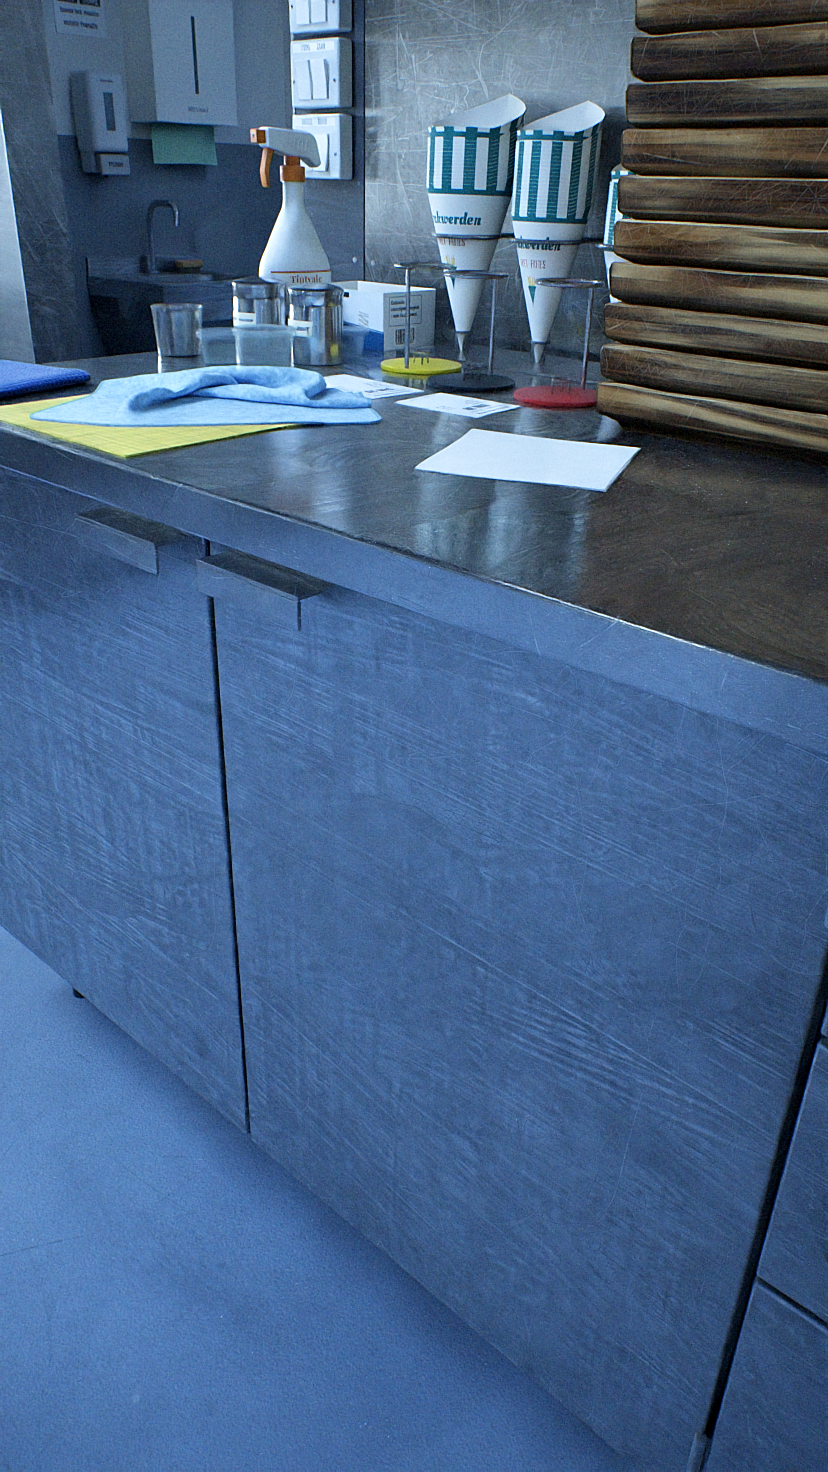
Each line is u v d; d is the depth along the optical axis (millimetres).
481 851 772
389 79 1510
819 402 883
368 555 704
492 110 1385
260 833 968
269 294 1377
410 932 863
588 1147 801
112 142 2825
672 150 897
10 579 1138
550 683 675
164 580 936
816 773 569
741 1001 655
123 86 2893
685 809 636
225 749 961
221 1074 1192
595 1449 1046
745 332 906
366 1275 1206
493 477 853
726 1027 670
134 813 1124
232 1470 1021
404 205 1565
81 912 1308
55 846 1295
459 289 1408
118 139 2835
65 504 1008
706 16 845
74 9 2730
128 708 1057
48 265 2340
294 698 864
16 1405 1070
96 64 2820
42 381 1141
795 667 530
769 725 544
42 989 1615
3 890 1468
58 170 2289
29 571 1103
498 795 741
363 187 1605
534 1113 832
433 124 1486
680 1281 781
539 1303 915
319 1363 1115
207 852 1046
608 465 893
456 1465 1030
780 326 884
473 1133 897
